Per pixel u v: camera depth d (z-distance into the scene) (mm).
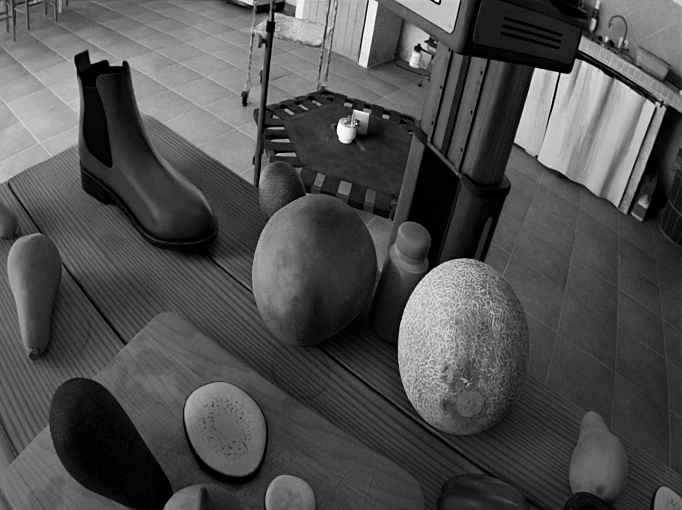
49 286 414
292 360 474
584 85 3109
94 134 545
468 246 813
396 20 4413
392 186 2106
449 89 792
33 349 376
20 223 519
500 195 779
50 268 418
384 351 510
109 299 472
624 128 3018
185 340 437
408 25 4592
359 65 4250
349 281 446
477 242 816
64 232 529
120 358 401
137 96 2902
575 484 385
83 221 553
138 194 543
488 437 448
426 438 435
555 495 405
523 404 488
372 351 507
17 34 3546
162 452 346
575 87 3146
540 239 2618
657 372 1936
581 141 3228
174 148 732
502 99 694
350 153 2260
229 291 526
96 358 414
